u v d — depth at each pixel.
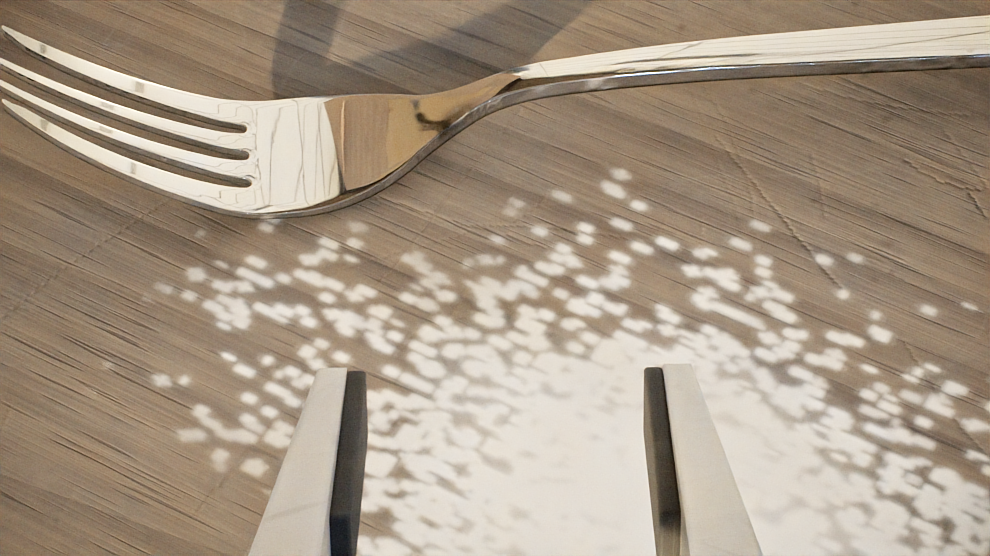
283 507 0.251
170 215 0.372
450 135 0.371
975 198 0.365
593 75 0.367
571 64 0.368
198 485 0.345
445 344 0.356
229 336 0.359
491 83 0.369
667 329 0.354
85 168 0.379
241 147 0.375
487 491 0.340
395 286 0.362
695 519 0.247
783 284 0.358
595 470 0.341
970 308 0.354
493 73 0.385
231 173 0.371
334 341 0.357
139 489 0.345
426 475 0.343
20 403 0.354
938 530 0.334
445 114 0.371
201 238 0.369
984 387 0.346
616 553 0.334
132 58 0.391
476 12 0.392
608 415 0.346
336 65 0.388
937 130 0.373
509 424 0.347
